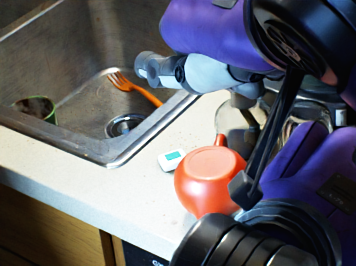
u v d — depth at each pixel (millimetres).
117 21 1579
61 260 1203
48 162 1112
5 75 1422
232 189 570
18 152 1136
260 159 581
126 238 1026
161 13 1505
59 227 1156
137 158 1103
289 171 710
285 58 597
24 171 1101
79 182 1073
